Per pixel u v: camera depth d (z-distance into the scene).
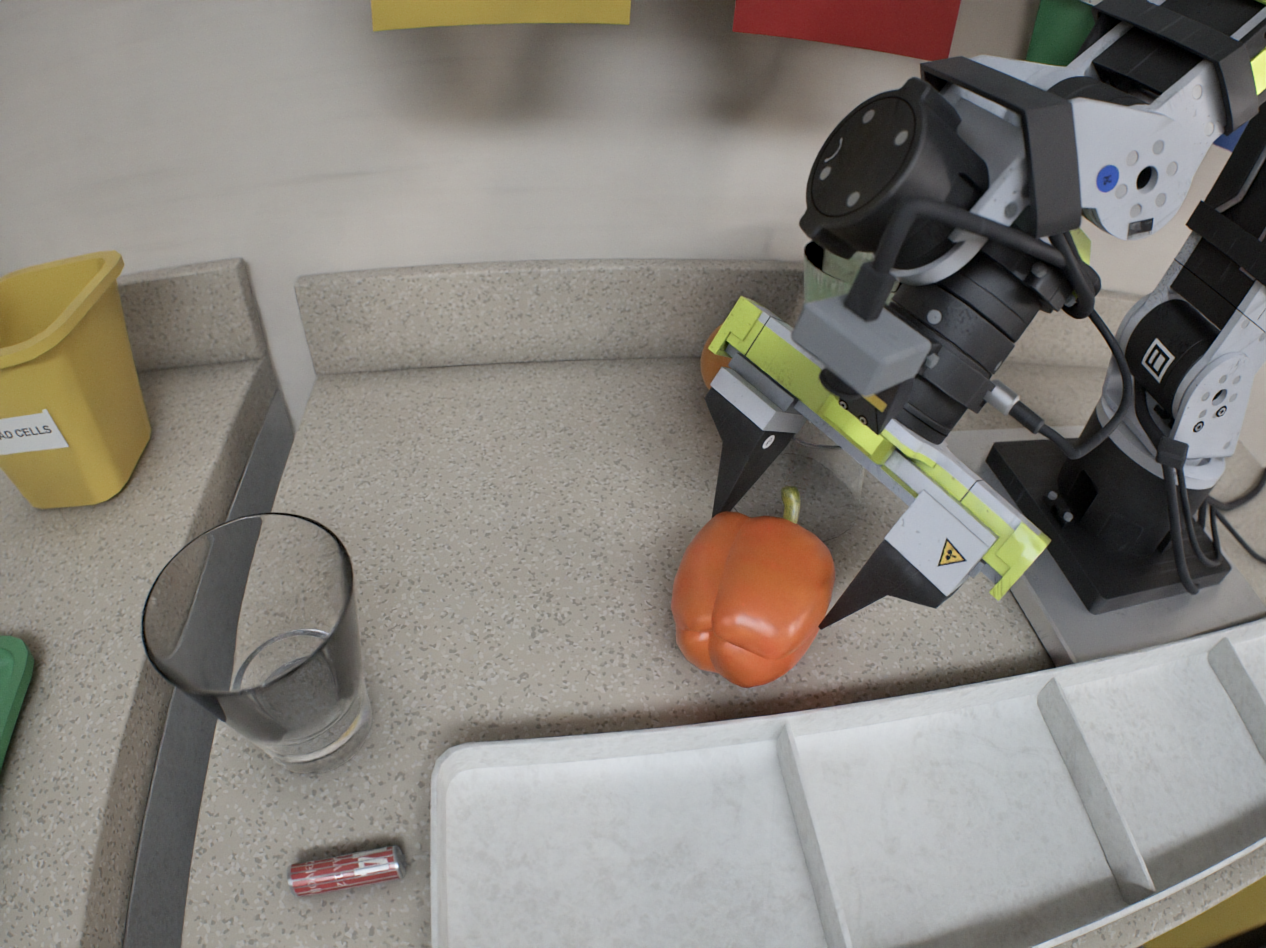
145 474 0.396
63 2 0.286
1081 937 0.254
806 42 0.407
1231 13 0.178
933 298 0.267
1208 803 0.294
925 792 0.305
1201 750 0.318
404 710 0.324
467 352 0.520
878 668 0.359
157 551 0.353
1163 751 0.319
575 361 0.541
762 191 0.485
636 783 0.303
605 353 0.540
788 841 0.287
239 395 0.458
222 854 0.261
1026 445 0.456
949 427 0.290
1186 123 0.200
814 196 0.254
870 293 0.221
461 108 0.412
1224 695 0.345
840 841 0.287
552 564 0.396
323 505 0.415
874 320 0.230
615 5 0.292
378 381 0.509
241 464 0.451
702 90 0.426
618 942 0.253
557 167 0.453
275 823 0.275
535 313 0.506
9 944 0.191
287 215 0.440
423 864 0.272
